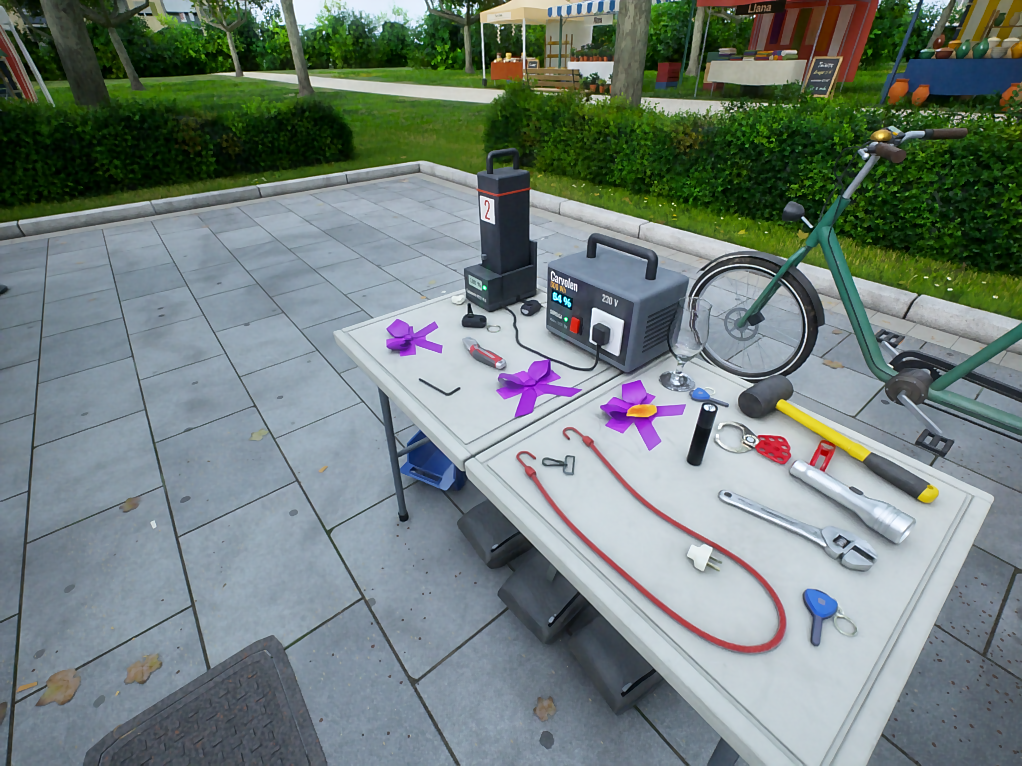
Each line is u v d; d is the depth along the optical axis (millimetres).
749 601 592
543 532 682
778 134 3516
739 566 633
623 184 4890
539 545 684
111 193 5001
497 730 1091
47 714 1131
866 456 767
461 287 3187
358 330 1197
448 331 1186
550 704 1131
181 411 2103
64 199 4860
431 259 3635
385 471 1780
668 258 3575
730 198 3928
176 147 5222
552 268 1055
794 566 632
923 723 1091
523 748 1062
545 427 880
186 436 1962
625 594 604
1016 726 1083
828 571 625
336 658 1227
